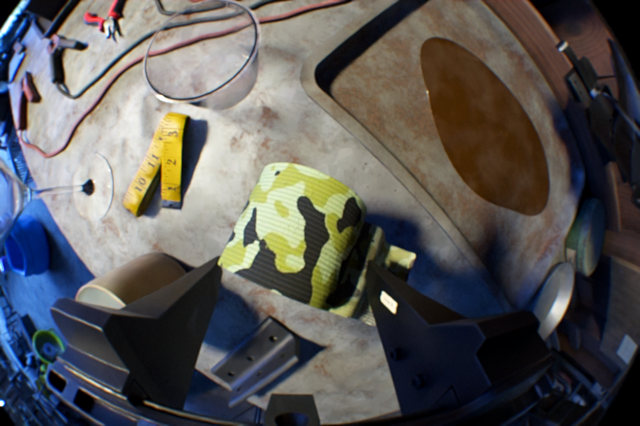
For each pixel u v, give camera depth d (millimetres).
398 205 234
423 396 66
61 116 202
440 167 226
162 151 200
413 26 203
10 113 612
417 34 204
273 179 108
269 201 103
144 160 203
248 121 218
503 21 176
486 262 243
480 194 230
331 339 252
